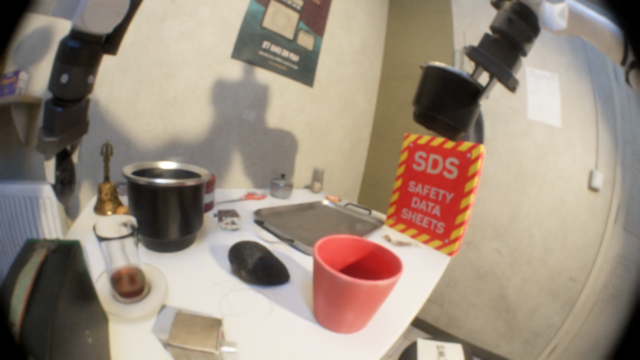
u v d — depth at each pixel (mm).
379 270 247
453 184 469
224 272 271
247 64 655
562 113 427
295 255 373
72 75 86
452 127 321
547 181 532
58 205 232
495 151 747
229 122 680
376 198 1274
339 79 993
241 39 602
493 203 756
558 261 439
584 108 303
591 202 310
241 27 582
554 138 487
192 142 604
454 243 453
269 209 557
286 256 363
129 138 442
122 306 122
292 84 816
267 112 776
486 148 782
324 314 199
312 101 915
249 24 597
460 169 453
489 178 775
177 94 520
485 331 672
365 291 170
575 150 390
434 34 914
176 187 243
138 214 220
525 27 130
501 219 719
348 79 1039
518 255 627
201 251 304
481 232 795
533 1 89
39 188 164
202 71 552
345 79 1023
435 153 517
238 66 635
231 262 261
